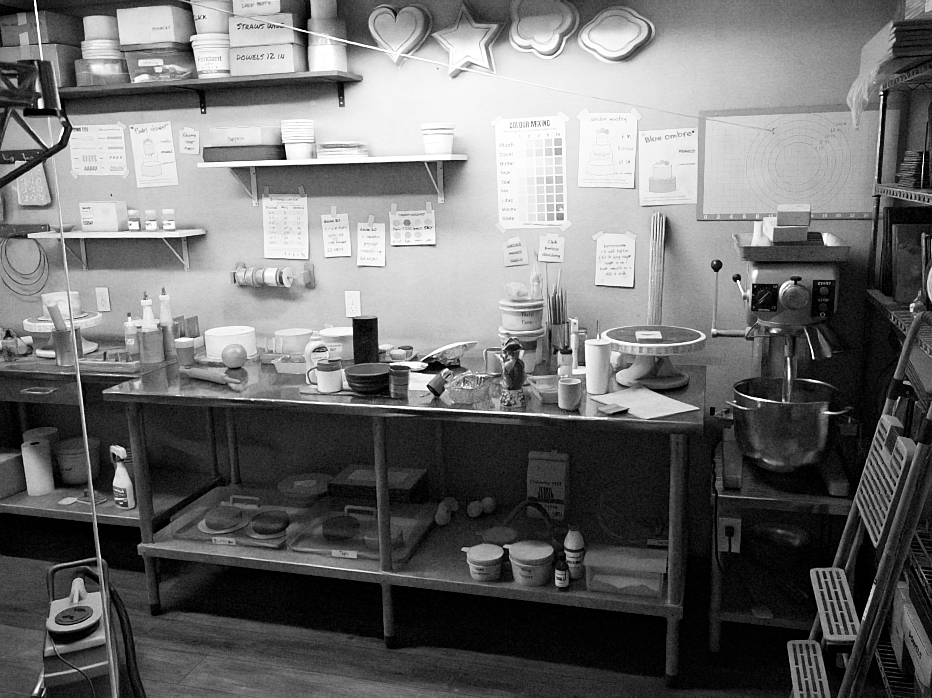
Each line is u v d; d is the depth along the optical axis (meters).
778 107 3.054
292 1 3.308
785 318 2.688
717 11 3.045
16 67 0.725
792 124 3.048
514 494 3.659
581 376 3.073
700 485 3.421
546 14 3.161
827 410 2.691
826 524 3.236
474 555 2.903
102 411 4.188
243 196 3.727
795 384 2.968
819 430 2.694
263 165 3.413
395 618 3.246
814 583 2.380
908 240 2.738
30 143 3.981
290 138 3.408
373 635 3.132
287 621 3.247
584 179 3.296
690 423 2.524
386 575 2.968
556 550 3.063
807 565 3.163
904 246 2.739
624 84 3.185
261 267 3.775
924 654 2.175
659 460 3.448
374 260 3.611
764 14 3.004
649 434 3.437
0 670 2.976
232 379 3.105
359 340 3.277
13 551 3.927
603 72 3.197
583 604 2.779
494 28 3.225
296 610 3.326
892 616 2.689
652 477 3.471
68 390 3.453
